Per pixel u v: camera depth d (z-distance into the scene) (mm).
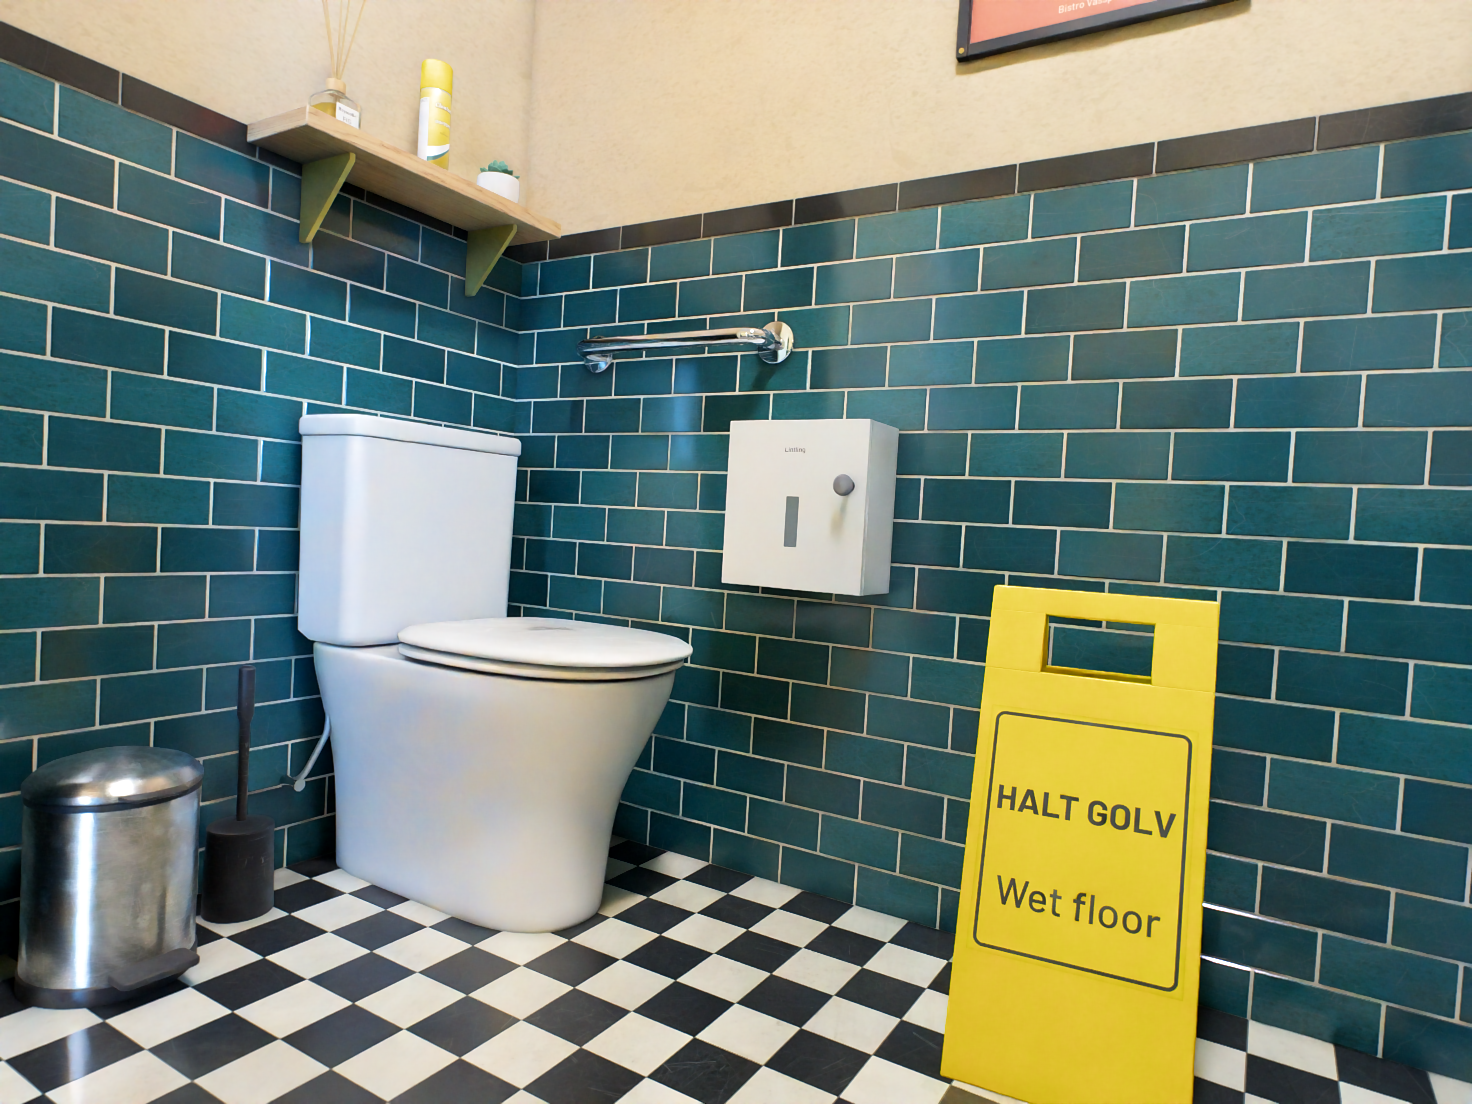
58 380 1231
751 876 1649
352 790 1531
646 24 1789
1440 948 1130
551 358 1911
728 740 1678
